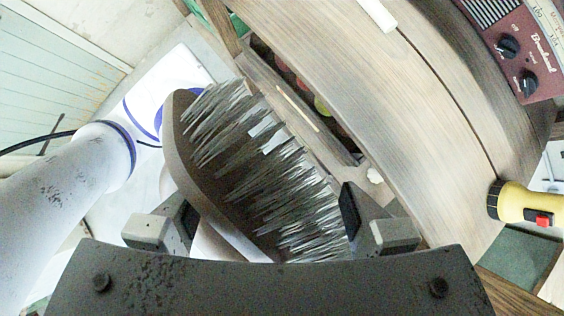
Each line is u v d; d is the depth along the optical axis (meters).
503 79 0.212
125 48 0.960
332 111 0.226
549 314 0.064
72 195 0.149
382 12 0.198
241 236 0.081
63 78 0.737
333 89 0.218
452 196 0.212
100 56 0.846
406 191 0.214
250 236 0.082
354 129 0.217
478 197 0.210
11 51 0.356
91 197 0.187
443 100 0.215
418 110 0.215
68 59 0.689
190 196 0.076
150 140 0.332
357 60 0.218
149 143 0.336
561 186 0.259
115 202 1.119
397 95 0.216
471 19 0.202
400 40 0.218
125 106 0.299
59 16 0.482
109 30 0.779
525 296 0.108
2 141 0.536
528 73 0.157
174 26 1.109
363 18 0.219
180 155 0.076
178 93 0.092
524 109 0.210
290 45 0.221
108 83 1.054
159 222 0.063
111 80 1.058
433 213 0.212
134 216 0.063
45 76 0.623
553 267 0.253
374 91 0.217
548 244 0.324
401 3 0.219
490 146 0.211
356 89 0.218
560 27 0.077
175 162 0.075
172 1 0.862
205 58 1.123
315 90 0.224
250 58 0.511
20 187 0.091
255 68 0.560
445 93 0.215
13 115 0.547
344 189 0.096
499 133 0.211
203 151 0.075
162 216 0.065
